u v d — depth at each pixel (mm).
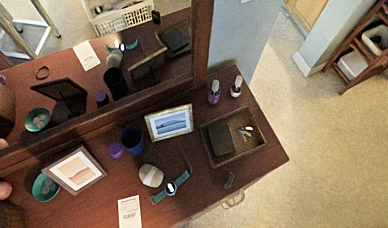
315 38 1819
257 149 855
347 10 1493
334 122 1882
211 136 860
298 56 2058
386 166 1746
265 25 960
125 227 745
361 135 1844
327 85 2030
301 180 1677
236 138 880
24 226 723
